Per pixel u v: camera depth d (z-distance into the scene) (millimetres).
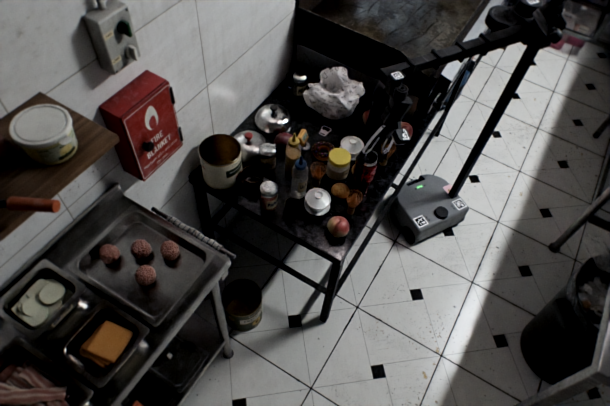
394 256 2462
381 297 2322
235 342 2131
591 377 1348
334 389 2053
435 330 2250
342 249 1725
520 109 3212
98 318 1226
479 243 2557
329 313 2183
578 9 3808
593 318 1825
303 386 2048
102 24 1080
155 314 1285
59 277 1278
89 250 1334
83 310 1275
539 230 2643
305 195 1766
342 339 2184
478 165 2883
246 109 2025
